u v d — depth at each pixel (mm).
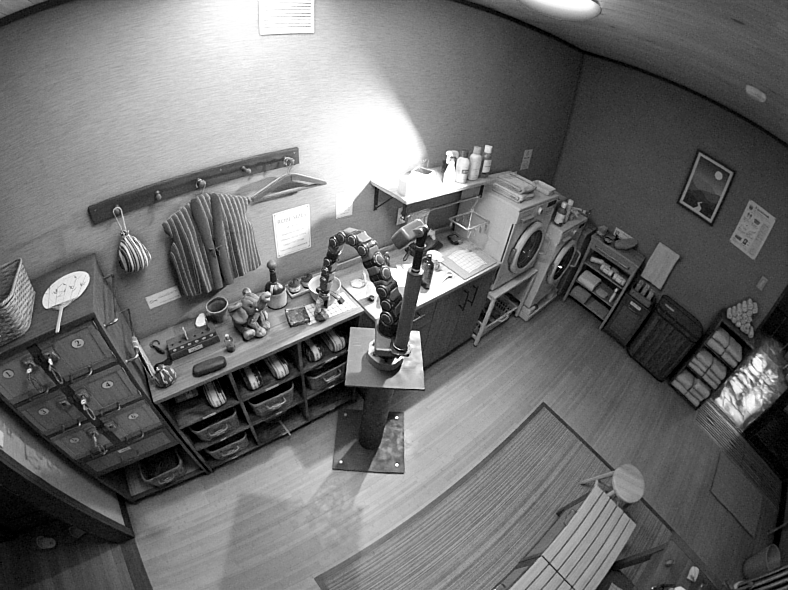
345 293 1837
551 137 2626
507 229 2087
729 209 1560
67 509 1045
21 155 797
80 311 922
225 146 1281
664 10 463
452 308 2170
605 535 1152
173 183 1228
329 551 1569
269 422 2114
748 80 514
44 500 935
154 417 1352
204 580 1371
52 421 1023
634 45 1089
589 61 2160
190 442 1610
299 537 1626
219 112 1179
